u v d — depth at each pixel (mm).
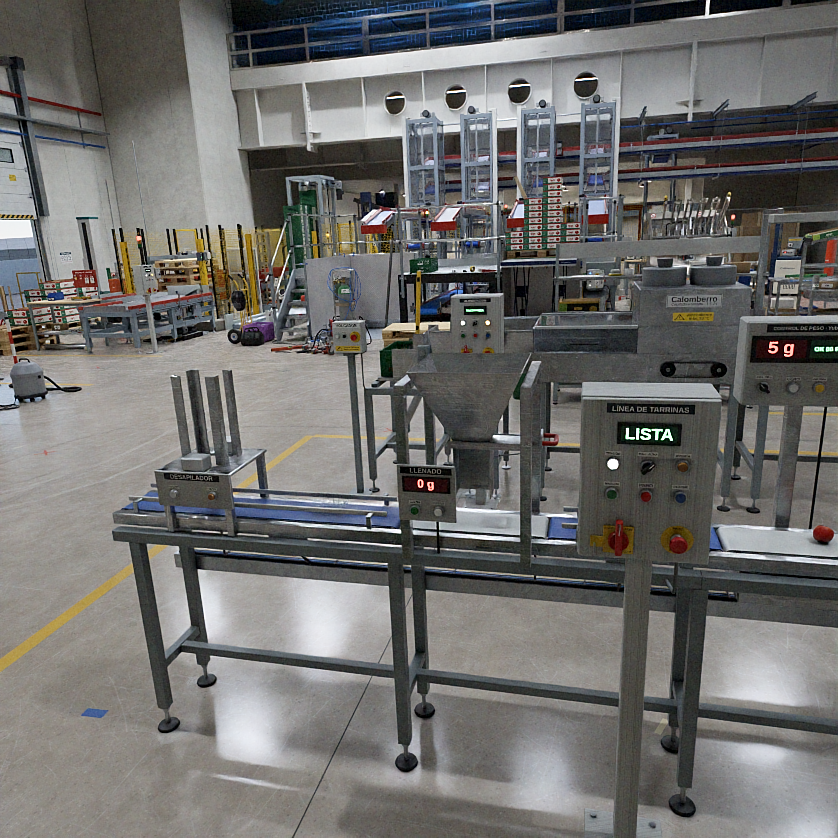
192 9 19150
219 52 20567
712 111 18287
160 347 11590
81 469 5408
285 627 3090
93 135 19623
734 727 2370
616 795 1854
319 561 2493
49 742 2438
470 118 17124
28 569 3759
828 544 1863
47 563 3820
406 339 10215
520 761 2257
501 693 2591
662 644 2850
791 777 2150
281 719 2501
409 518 1938
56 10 18180
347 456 5448
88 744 2420
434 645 2908
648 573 1651
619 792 1849
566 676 2673
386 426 6252
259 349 10943
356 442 4538
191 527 2237
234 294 11351
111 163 20360
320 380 8381
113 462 5548
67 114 18644
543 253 11392
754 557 1816
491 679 2252
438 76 19975
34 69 17521
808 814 2016
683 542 1510
